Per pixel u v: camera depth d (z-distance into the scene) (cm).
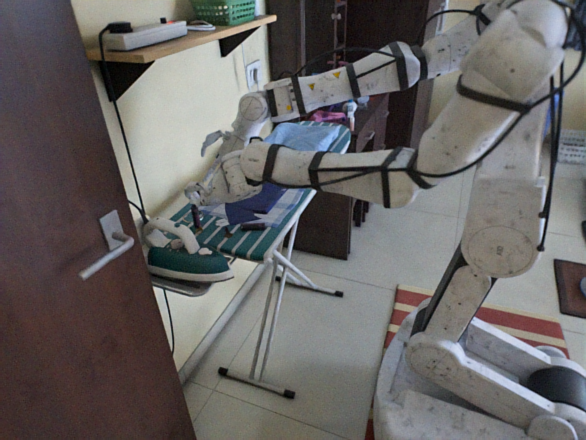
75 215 75.7
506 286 211.9
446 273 108.9
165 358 109.7
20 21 60.1
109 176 80.2
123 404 99.5
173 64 129.4
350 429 150.6
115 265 86.9
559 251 234.9
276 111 103.4
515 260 87.6
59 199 72.2
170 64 128.1
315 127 170.9
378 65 96.4
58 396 82.1
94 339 86.7
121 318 92.1
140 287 95.0
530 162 78.2
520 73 54.7
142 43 96.3
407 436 108.8
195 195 111.8
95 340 87.0
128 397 100.5
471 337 123.7
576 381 111.1
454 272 100.7
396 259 233.5
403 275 221.7
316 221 227.7
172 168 138.2
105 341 89.6
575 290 206.4
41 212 69.9
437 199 288.7
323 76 100.7
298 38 179.8
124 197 84.7
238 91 169.7
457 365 109.5
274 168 84.8
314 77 101.6
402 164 72.2
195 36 109.5
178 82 133.2
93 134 75.0
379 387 127.5
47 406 80.4
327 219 224.1
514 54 54.1
